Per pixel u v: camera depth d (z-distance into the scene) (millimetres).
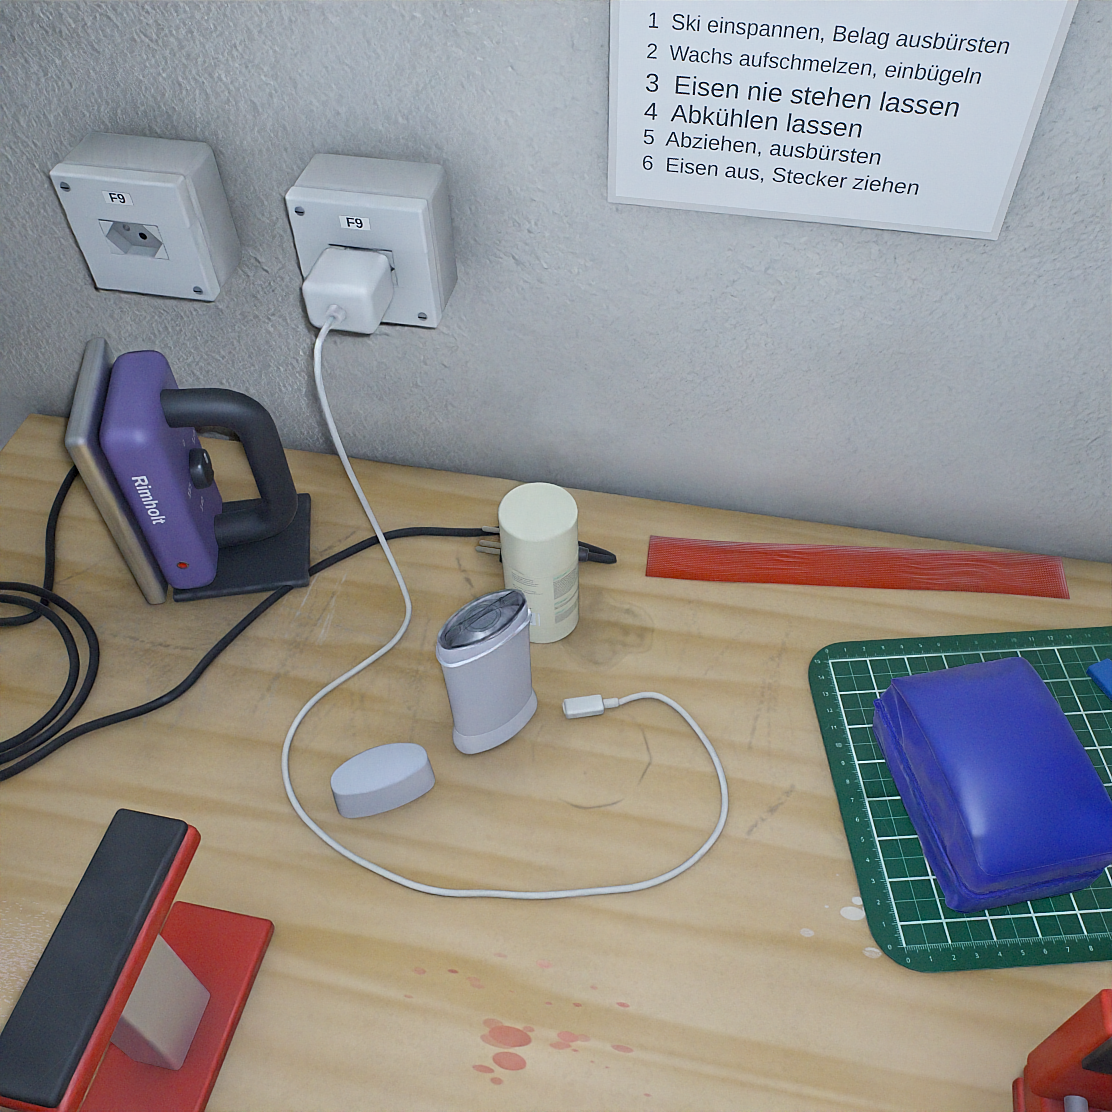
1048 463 712
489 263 683
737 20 524
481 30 572
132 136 653
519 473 826
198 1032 552
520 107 595
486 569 764
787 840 626
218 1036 550
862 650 709
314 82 614
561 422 777
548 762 663
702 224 628
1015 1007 563
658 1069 547
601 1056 552
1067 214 575
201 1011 553
